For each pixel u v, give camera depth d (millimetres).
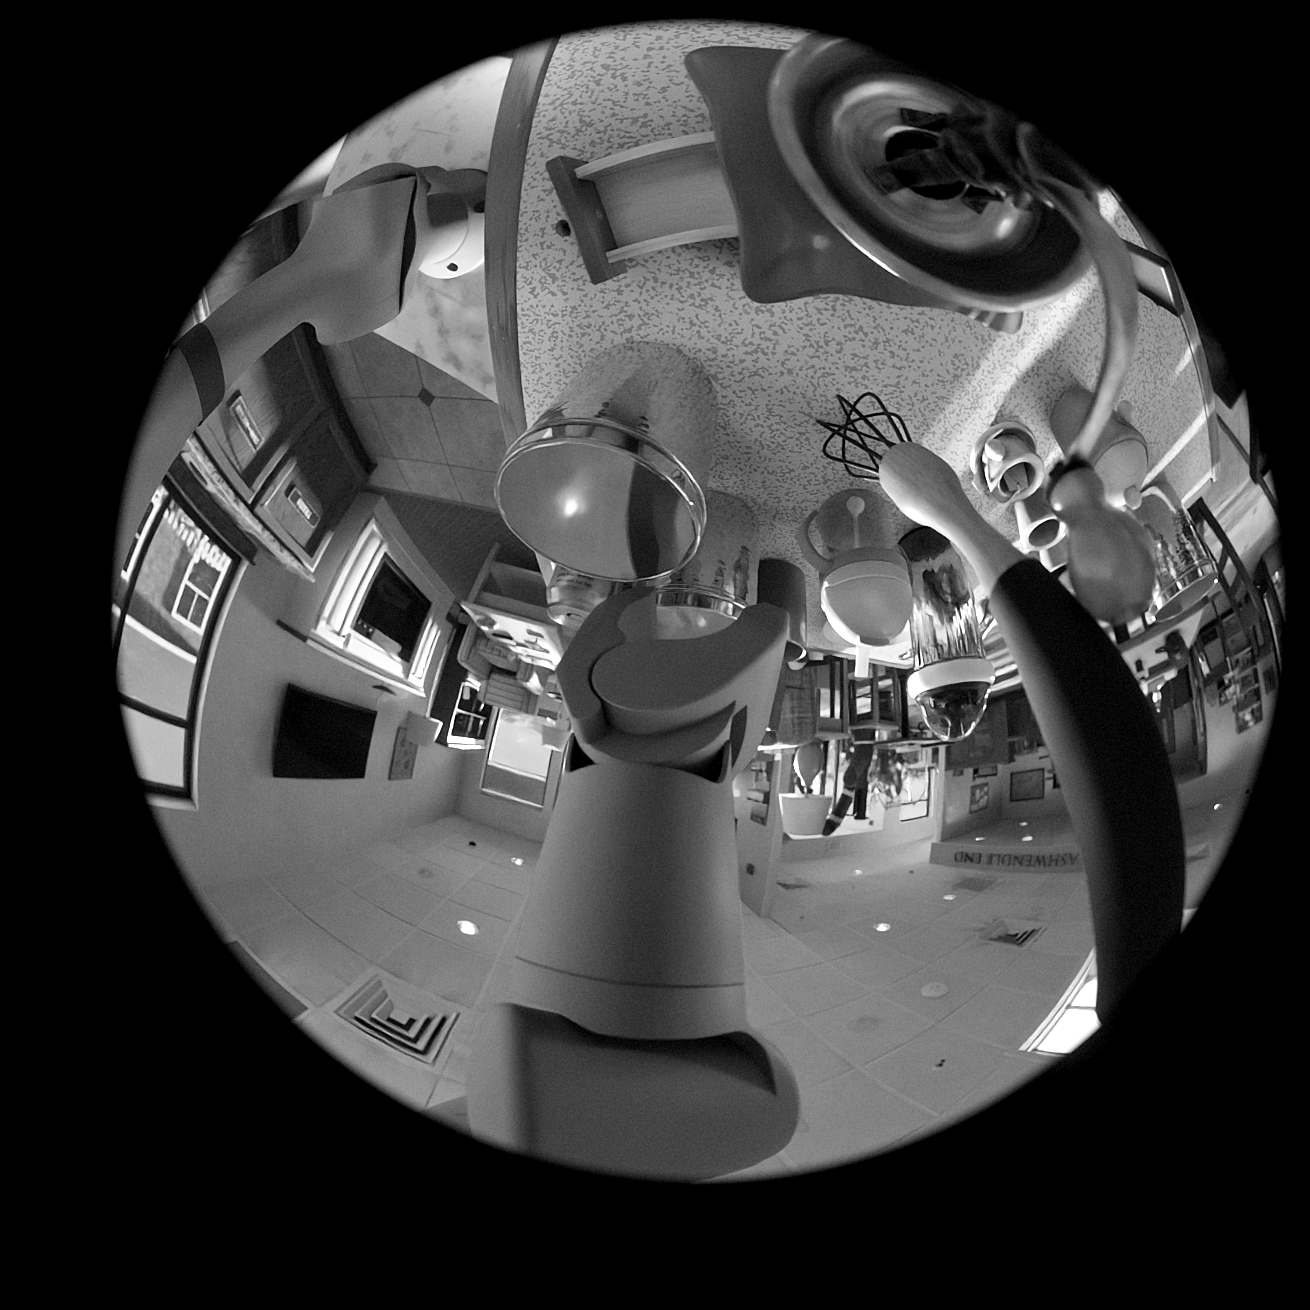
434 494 1403
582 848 68
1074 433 107
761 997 1085
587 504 149
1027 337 94
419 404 888
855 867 3952
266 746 665
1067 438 116
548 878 62
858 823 5835
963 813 3898
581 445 117
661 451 129
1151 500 105
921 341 134
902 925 1805
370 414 874
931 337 129
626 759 99
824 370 173
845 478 252
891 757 3344
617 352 159
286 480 570
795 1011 895
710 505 277
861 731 1868
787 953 1668
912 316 122
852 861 4301
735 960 50
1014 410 145
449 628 3278
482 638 2694
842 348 156
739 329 158
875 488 254
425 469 1230
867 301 123
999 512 233
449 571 2239
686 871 66
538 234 97
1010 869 2122
